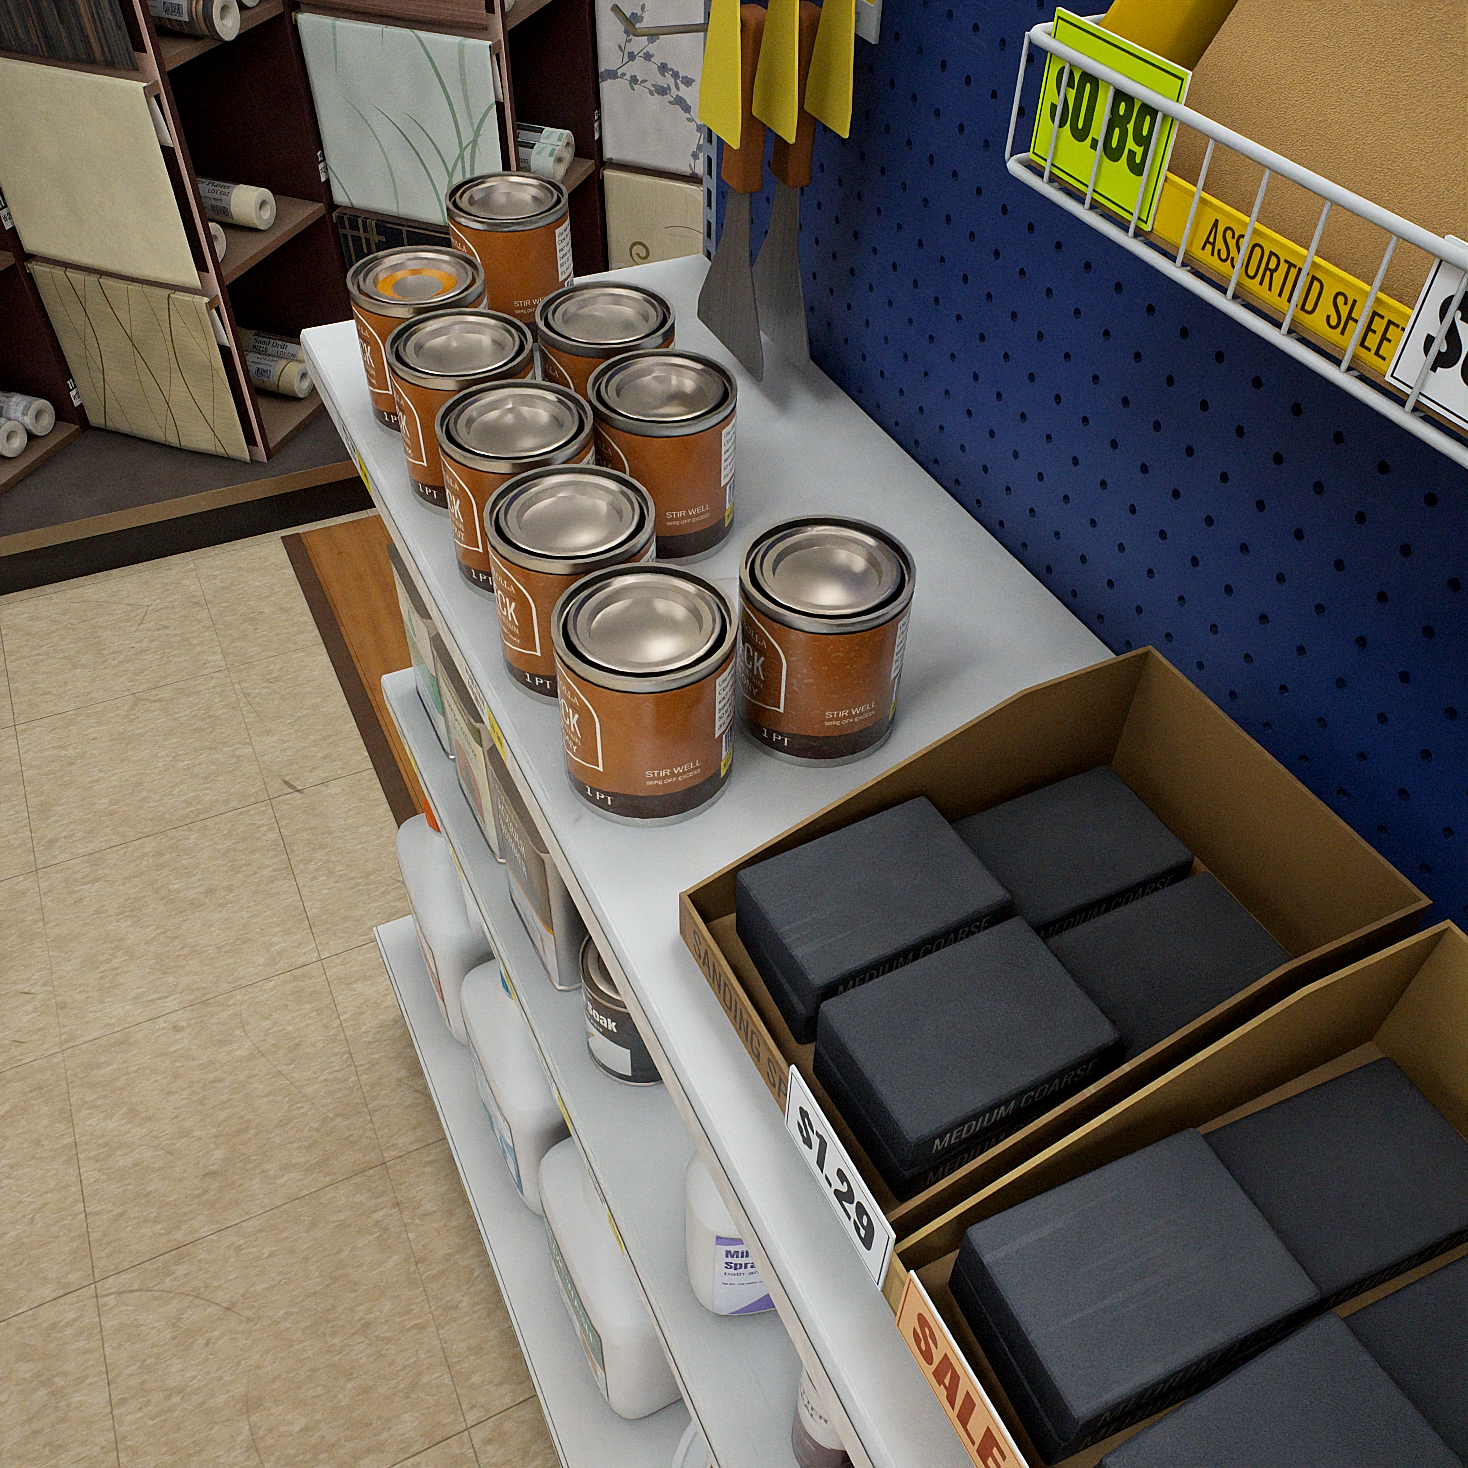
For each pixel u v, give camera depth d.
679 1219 0.874
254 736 1.941
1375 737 0.596
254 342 2.380
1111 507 0.716
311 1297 1.366
